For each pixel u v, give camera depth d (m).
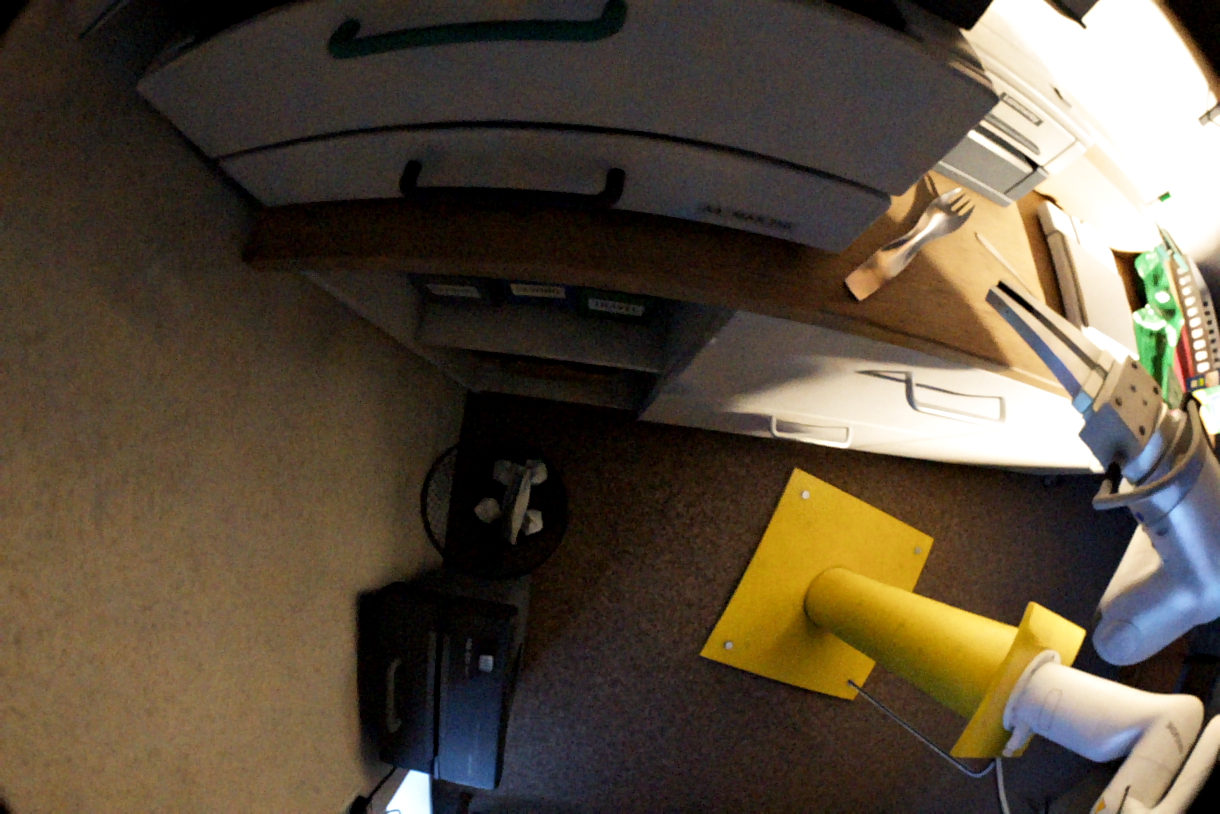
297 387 0.398
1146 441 0.106
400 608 0.553
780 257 0.251
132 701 0.148
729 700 0.905
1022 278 0.257
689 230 0.252
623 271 0.248
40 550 0.101
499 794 0.862
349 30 0.098
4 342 0.073
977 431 0.498
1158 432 0.101
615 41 0.117
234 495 0.311
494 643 0.549
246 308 0.299
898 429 0.596
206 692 0.238
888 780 0.857
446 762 0.522
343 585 0.524
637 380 0.914
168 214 0.184
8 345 0.077
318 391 0.439
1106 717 0.146
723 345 0.352
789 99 0.130
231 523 0.307
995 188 0.242
